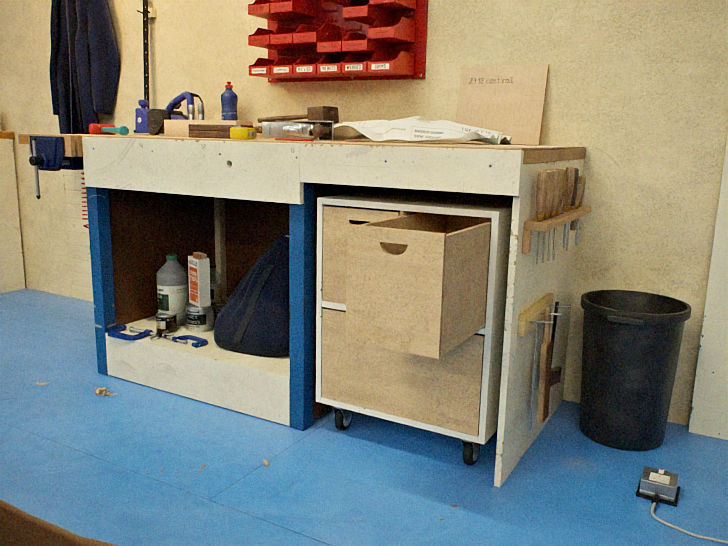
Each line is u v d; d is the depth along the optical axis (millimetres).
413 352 1513
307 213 1962
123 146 2240
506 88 2280
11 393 2336
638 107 2108
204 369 2261
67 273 3677
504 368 1715
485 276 1699
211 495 1709
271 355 2245
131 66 3173
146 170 2205
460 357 1788
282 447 1979
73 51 3119
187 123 2436
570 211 1943
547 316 1835
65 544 848
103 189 2407
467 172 1652
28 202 3744
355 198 1928
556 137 2249
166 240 2744
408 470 1860
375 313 1546
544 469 1882
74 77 3132
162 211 2706
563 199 1933
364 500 1702
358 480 1800
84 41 3108
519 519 1632
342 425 2074
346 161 1819
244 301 2283
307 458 1915
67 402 2270
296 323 2029
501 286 1759
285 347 2225
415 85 2471
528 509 1677
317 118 2362
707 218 2064
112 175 2291
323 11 2587
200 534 1542
